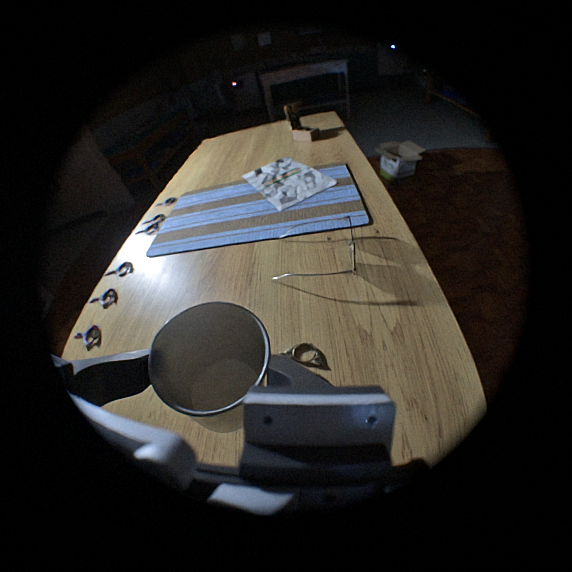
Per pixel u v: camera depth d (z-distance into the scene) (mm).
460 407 214
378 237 417
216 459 232
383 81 4772
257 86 4569
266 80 2847
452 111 2941
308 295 363
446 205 1527
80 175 2291
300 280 387
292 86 4543
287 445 56
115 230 2386
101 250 2157
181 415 274
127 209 2682
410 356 268
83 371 87
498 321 920
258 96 4736
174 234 569
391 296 330
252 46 4312
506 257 1130
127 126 2967
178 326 143
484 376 790
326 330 316
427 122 2697
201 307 149
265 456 52
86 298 1681
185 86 4736
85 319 435
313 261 410
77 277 1933
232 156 888
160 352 128
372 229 435
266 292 385
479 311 980
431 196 1628
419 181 1791
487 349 857
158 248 542
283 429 56
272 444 56
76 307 1634
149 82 3424
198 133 4632
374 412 56
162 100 3551
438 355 260
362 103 3825
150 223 653
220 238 512
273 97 4726
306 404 56
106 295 472
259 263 436
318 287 369
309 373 101
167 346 136
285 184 618
